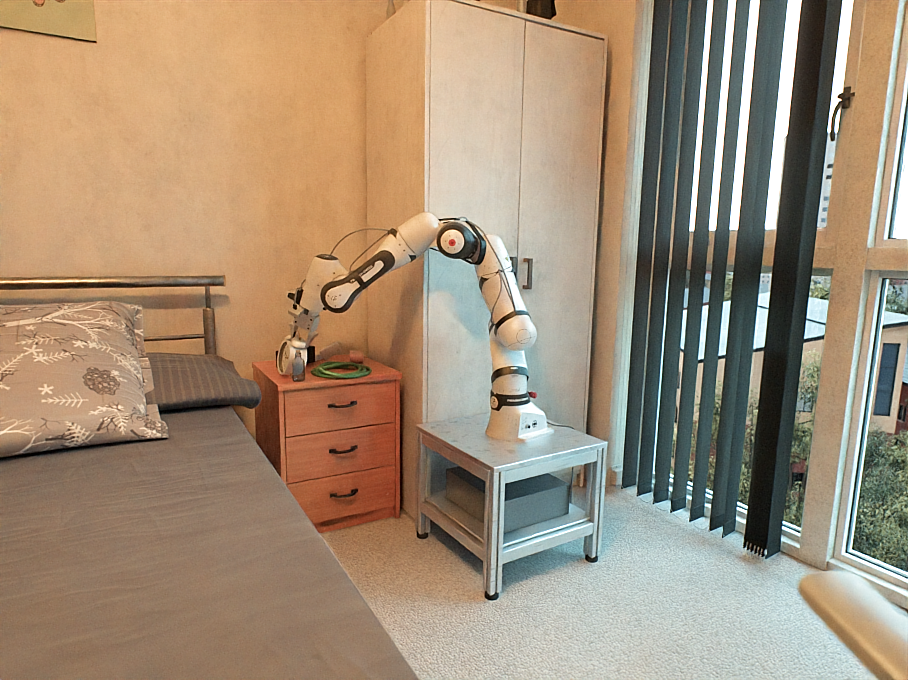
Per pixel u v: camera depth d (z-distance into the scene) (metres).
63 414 1.291
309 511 1.942
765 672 1.363
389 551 1.882
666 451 2.212
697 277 2.028
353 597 0.749
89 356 1.446
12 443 1.191
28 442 1.206
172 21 1.924
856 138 1.643
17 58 1.743
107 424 1.285
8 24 1.708
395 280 2.118
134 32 1.877
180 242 2.034
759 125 1.822
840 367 1.720
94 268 1.920
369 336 2.383
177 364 1.648
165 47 1.925
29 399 1.287
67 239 1.871
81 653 0.642
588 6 2.329
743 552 1.909
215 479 1.125
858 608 0.366
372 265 1.709
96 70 1.843
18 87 1.755
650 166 2.172
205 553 0.854
